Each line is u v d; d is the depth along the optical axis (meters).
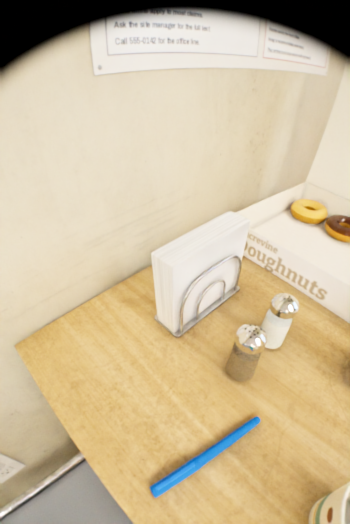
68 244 0.363
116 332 0.380
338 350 0.362
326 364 0.347
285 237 0.544
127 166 0.360
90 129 0.294
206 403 0.311
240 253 0.386
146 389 0.322
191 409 0.306
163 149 0.386
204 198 0.521
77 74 0.246
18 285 0.341
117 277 0.470
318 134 0.718
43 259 0.348
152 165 0.389
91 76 0.258
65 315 0.400
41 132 0.259
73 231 0.358
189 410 0.305
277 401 0.313
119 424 0.293
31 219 0.306
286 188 0.762
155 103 0.331
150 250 0.492
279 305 0.307
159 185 0.421
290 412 0.303
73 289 0.414
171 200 0.459
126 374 0.335
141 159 0.369
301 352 0.360
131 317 0.399
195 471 0.256
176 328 0.371
